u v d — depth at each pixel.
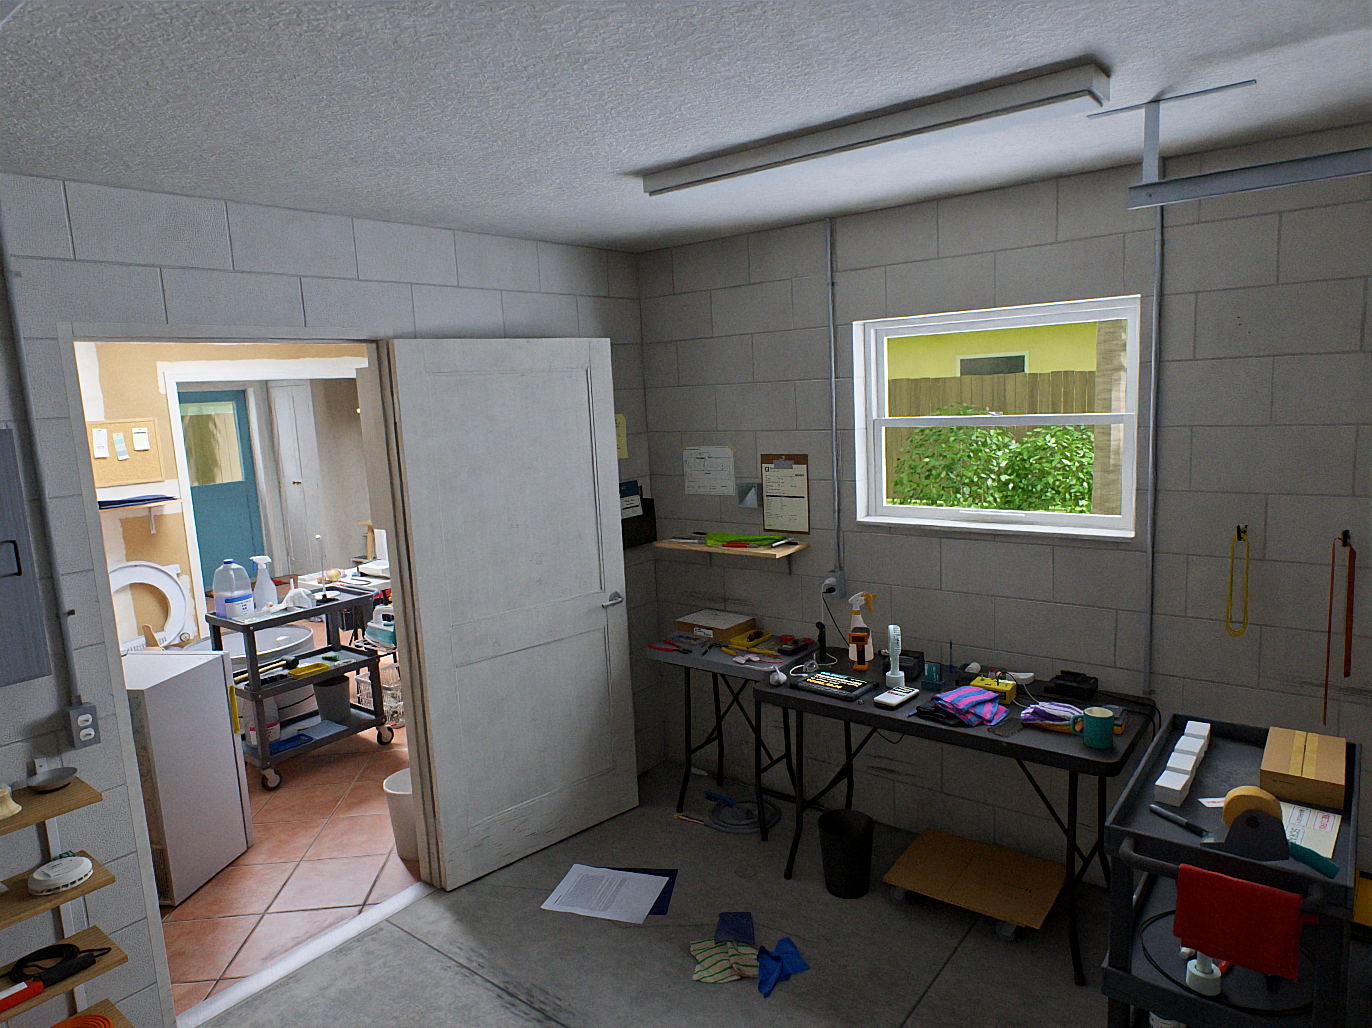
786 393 3.575
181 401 8.754
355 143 2.069
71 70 1.546
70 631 2.296
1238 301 2.571
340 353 7.108
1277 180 1.915
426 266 3.091
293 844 3.665
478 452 3.191
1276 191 2.477
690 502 3.973
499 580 3.289
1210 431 2.663
